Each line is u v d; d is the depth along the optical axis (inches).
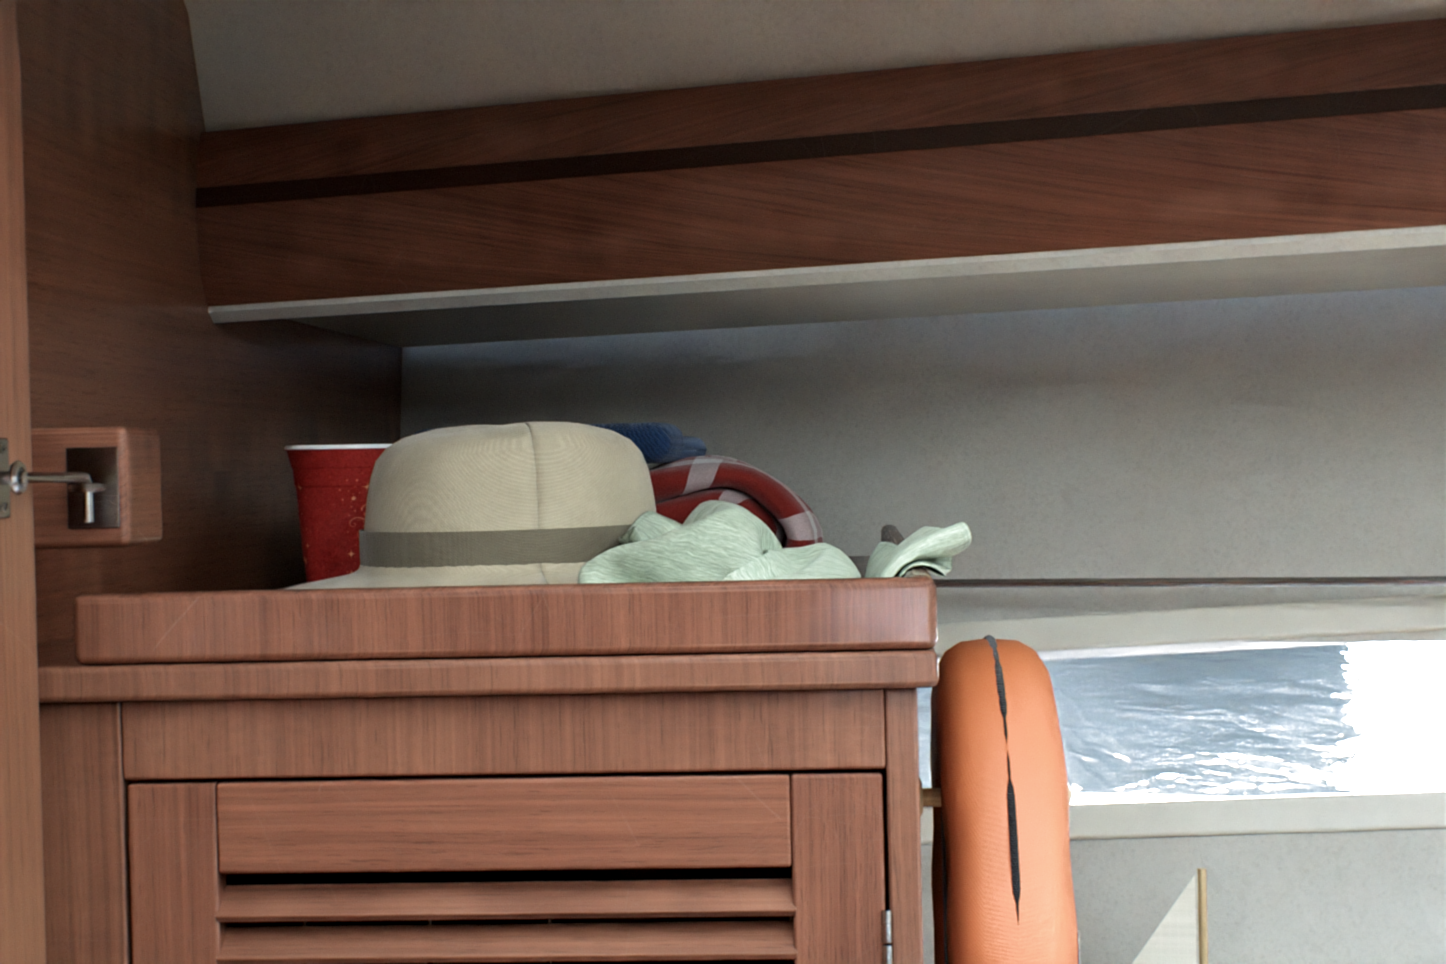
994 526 76.59
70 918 40.95
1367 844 70.32
